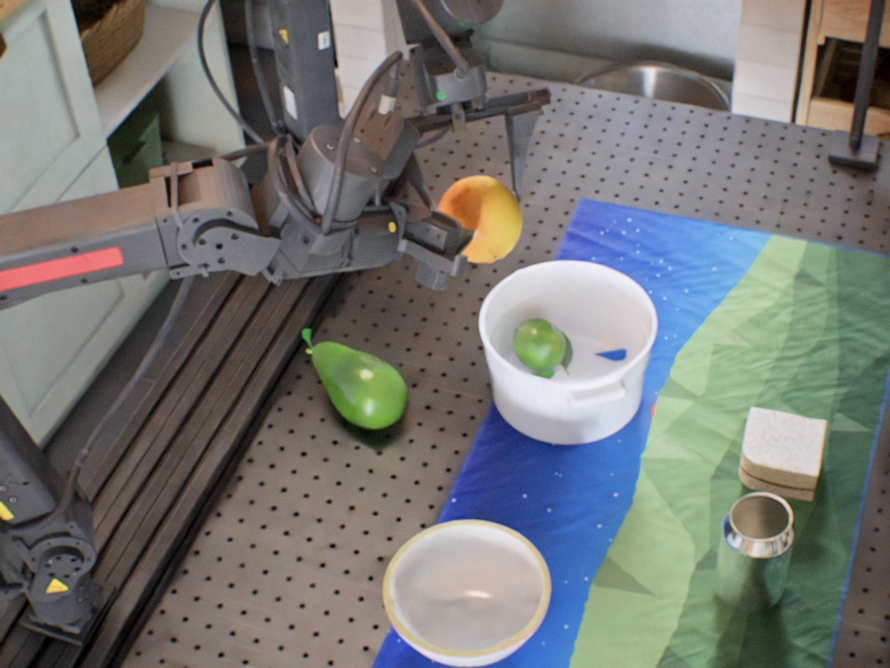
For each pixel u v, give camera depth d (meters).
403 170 1.215
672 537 1.373
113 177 2.502
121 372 2.724
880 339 1.550
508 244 1.225
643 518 1.392
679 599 1.320
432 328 1.603
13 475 1.129
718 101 2.926
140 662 1.302
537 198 1.759
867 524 1.370
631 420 1.486
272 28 1.487
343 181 1.002
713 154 1.804
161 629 1.328
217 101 2.921
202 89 2.913
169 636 1.322
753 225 1.701
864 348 1.541
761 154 1.800
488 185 1.218
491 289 1.644
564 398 1.402
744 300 1.607
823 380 1.511
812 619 1.295
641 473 1.434
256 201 1.051
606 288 1.513
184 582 1.367
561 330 1.569
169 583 1.367
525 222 1.727
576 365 1.543
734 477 1.422
